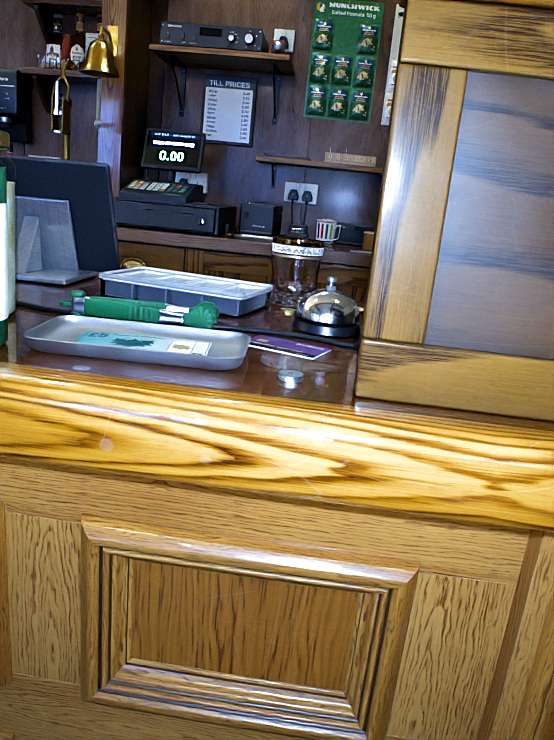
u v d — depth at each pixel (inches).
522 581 22.55
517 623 22.46
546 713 22.88
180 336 25.05
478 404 19.73
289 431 18.03
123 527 23.62
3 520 24.39
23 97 106.60
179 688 25.58
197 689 25.56
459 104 17.46
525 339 19.46
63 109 91.39
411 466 17.86
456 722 25.00
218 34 94.05
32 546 24.75
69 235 36.60
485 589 23.24
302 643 25.20
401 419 18.45
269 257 91.37
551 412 19.56
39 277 34.66
